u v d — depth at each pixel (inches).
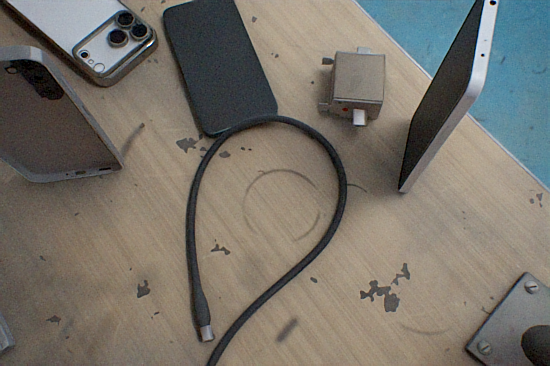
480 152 17.58
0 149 15.28
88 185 17.23
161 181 17.27
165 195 17.08
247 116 17.74
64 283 16.04
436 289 15.89
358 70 17.48
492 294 15.84
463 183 17.17
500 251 16.32
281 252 16.34
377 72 17.44
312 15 19.75
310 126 17.72
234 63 18.57
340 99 17.10
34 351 15.34
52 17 19.11
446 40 60.87
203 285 15.97
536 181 17.22
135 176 17.34
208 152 17.28
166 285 15.98
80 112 14.09
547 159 55.20
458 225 16.64
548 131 56.40
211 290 15.91
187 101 18.40
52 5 19.29
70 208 16.94
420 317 15.59
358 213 16.80
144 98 18.45
